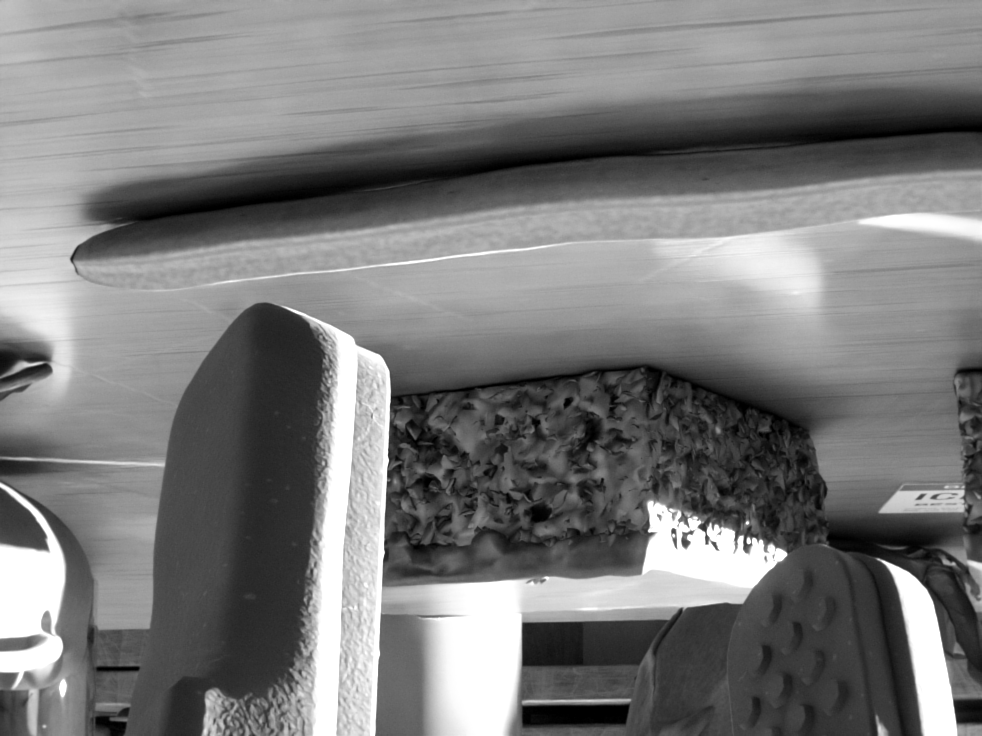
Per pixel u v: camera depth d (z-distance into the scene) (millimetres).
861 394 291
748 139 170
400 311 235
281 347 131
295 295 227
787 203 166
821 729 149
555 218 171
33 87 156
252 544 120
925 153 164
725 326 244
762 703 157
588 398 272
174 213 192
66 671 361
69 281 220
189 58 149
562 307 234
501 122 165
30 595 340
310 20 142
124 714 2193
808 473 320
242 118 164
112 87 156
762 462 302
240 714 110
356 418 131
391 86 156
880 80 155
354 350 135
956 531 472
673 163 169
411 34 145
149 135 168
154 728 108
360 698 116
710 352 260
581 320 241
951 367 271
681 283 222
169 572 128
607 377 271
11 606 335
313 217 181
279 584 118
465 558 279
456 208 174
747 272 217
